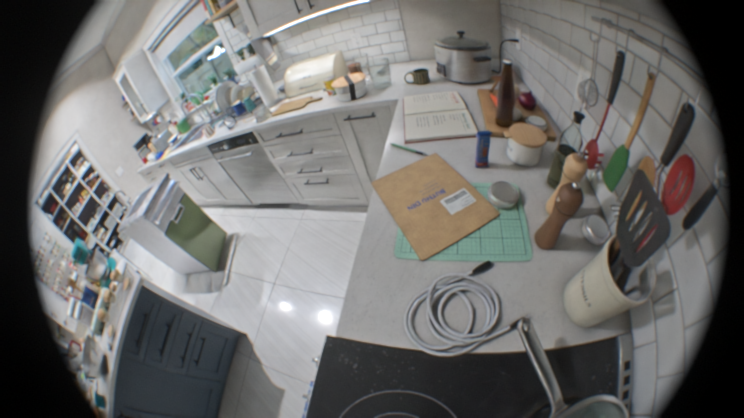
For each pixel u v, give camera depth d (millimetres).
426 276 440
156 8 837
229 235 2003
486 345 326
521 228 447
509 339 320
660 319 144
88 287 523
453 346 338
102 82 1132
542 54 614
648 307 187
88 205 1868
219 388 946
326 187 1636
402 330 382
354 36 1242
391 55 1326
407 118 801
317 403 312
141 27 942
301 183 1652
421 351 350
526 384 257
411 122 779
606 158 373
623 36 182
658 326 143
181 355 779
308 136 1271
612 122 324
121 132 1701
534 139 505
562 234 410
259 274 1630
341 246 1641
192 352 854
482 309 370
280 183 1697
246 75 1553
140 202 1321
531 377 261
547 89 656
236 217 2152
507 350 308
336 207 1901
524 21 665
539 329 311
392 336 379
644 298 151
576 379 222
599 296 219
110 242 2375
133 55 1075
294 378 1081
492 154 614
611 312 201
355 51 1338
